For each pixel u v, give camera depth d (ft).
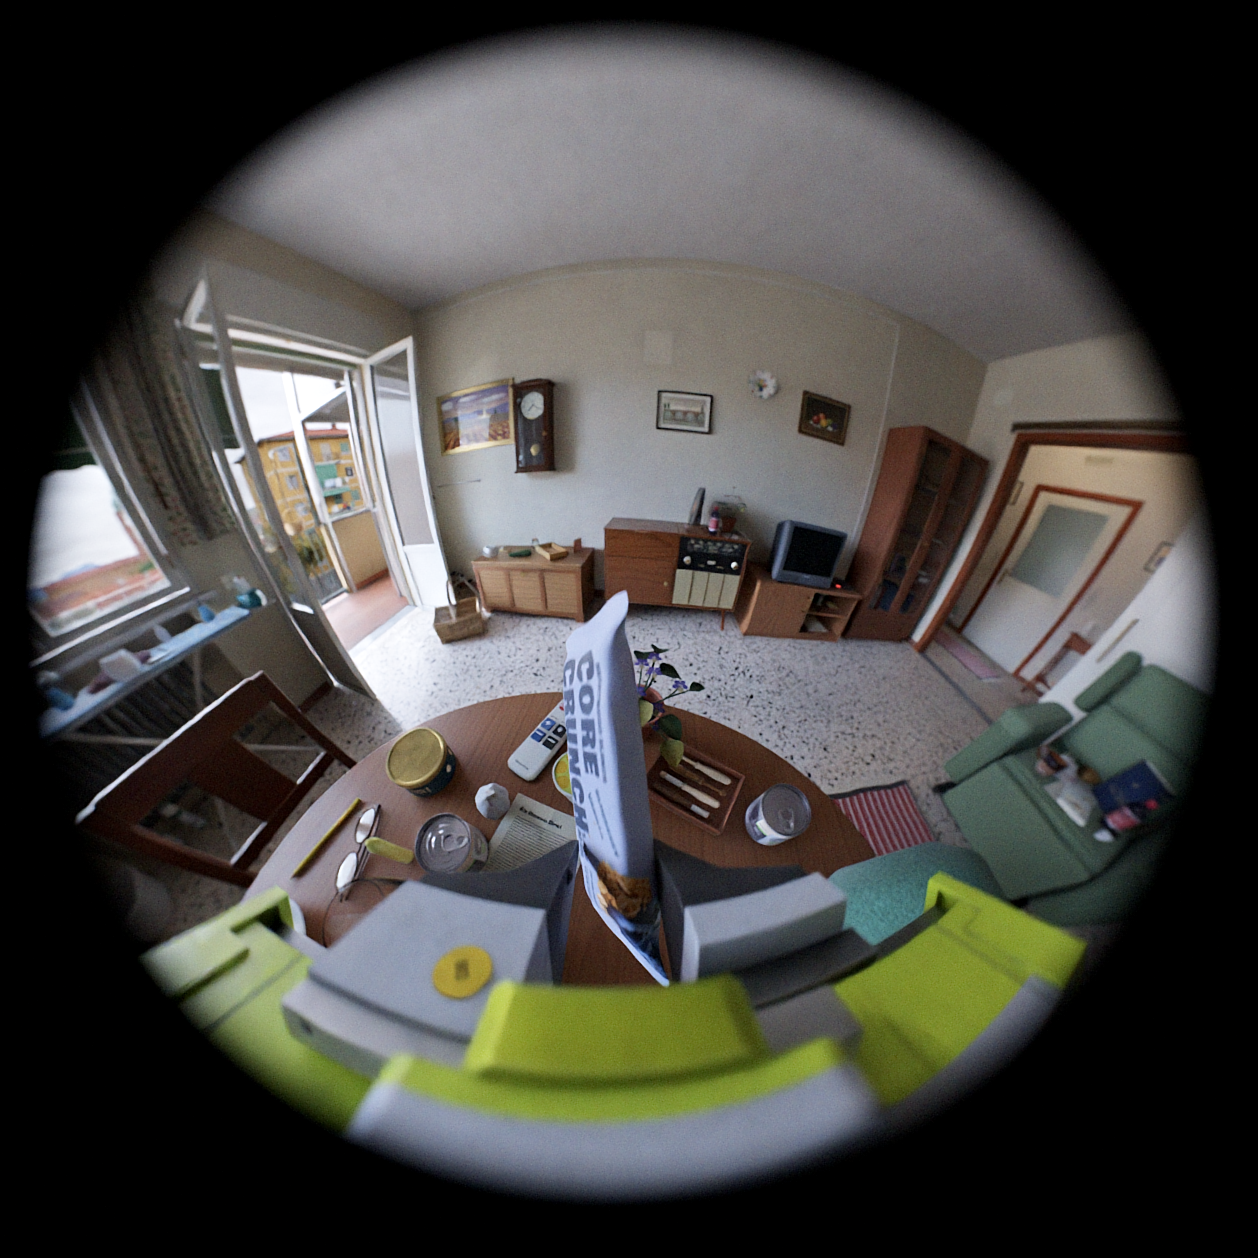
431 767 0.921
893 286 1.810
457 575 7.127
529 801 0.998
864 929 0.249
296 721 1.132
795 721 4.016
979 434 2.886
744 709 4.354
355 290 1.955
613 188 1.364
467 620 5.707
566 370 4.577
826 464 4.900
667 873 0.182
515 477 6.177
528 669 5.128
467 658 5.253
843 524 5.605
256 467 1.391
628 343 4.122
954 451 2.933
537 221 1.863
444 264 2.335
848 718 3.906
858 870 0.387
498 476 6.181
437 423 5.331
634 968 0.447
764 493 5.654
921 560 4.509
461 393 4.831
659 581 5.930
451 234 1.722
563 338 4.118
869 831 2.105
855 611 5.854
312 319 1.589
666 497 6.116
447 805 0.900
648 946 0.171
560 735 1.276
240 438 1.130
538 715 1.453
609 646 0.309
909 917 0.202
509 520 6.873
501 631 6.207
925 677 4.601
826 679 4.897
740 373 4.180
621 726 0.277
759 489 5.626
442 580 6.220
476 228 1.748
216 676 1.656
